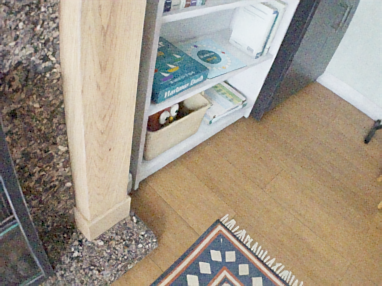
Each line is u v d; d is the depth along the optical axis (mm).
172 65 1031
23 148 620
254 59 1330
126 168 863
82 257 916
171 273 987
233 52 1329
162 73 984
